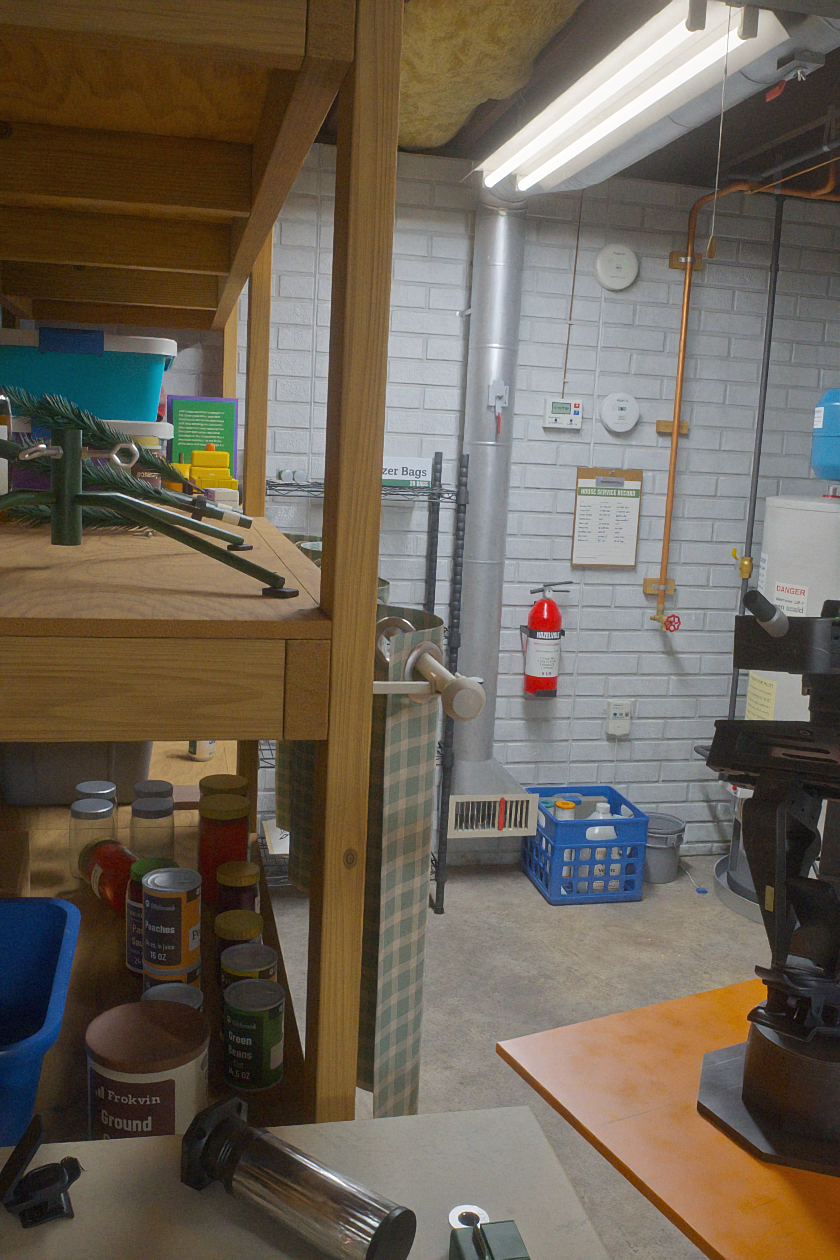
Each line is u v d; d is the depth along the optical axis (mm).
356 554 923
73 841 2097
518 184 2872
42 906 1430
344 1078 1007
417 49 2431
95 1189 800
